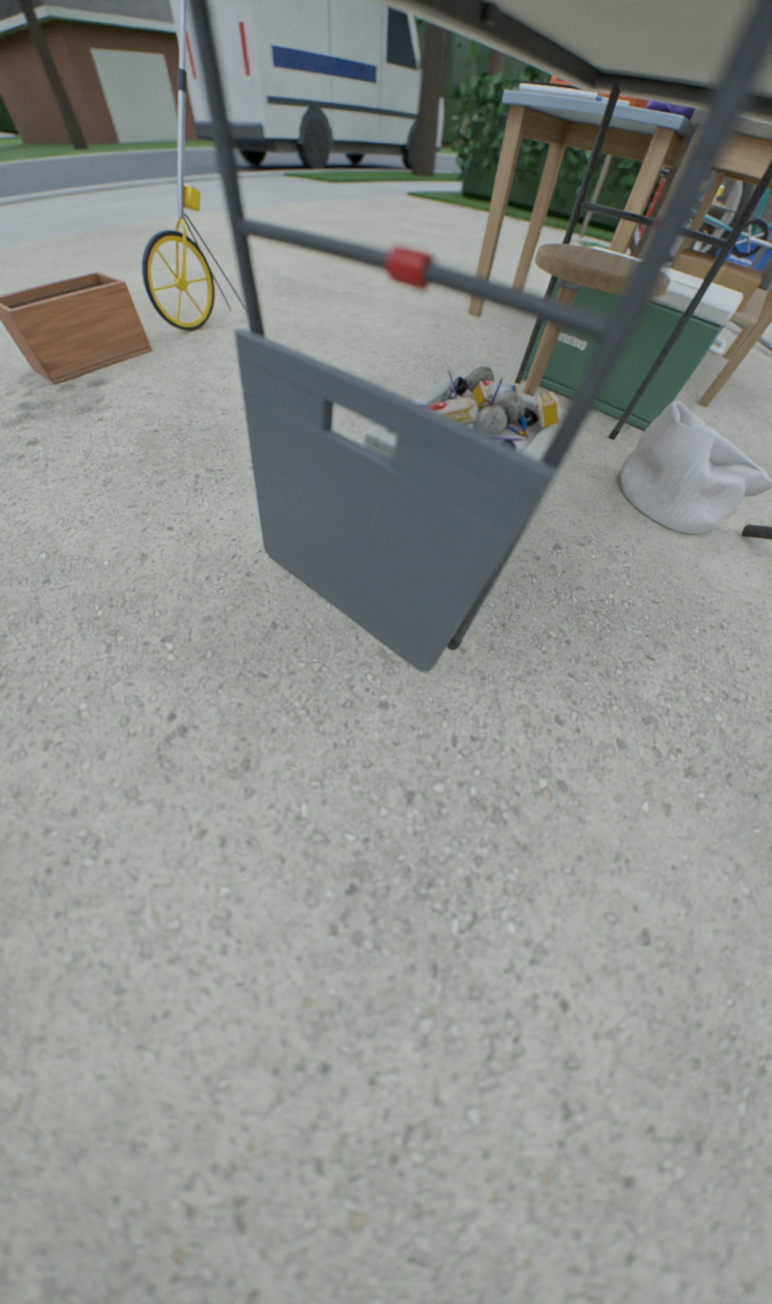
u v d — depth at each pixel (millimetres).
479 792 536
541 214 1560
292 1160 324
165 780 520
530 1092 360
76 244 2241
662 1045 382
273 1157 324
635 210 1101
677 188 167
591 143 1291
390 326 1531
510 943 438
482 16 411
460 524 402
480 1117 348
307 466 512
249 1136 332
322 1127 340
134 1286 264
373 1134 338
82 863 457
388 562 520
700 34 369
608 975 421
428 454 377
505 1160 328
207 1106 343
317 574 669
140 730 557
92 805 496
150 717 569
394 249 286
